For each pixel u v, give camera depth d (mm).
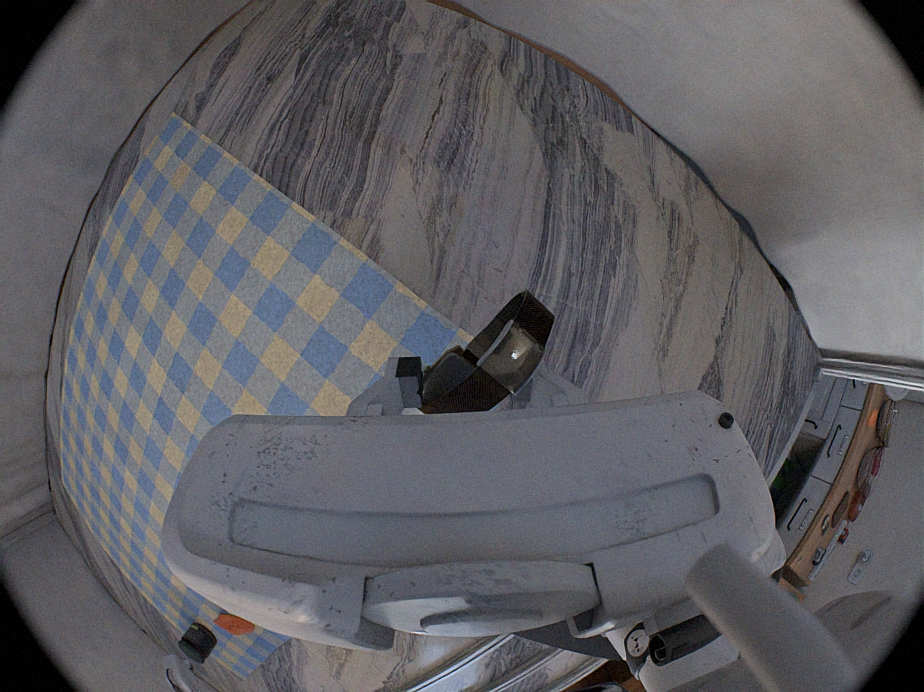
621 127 348
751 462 81
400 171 341
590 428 102
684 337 366
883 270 161
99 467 335
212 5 233
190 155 319
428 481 89
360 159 338
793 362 380
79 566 300
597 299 358
